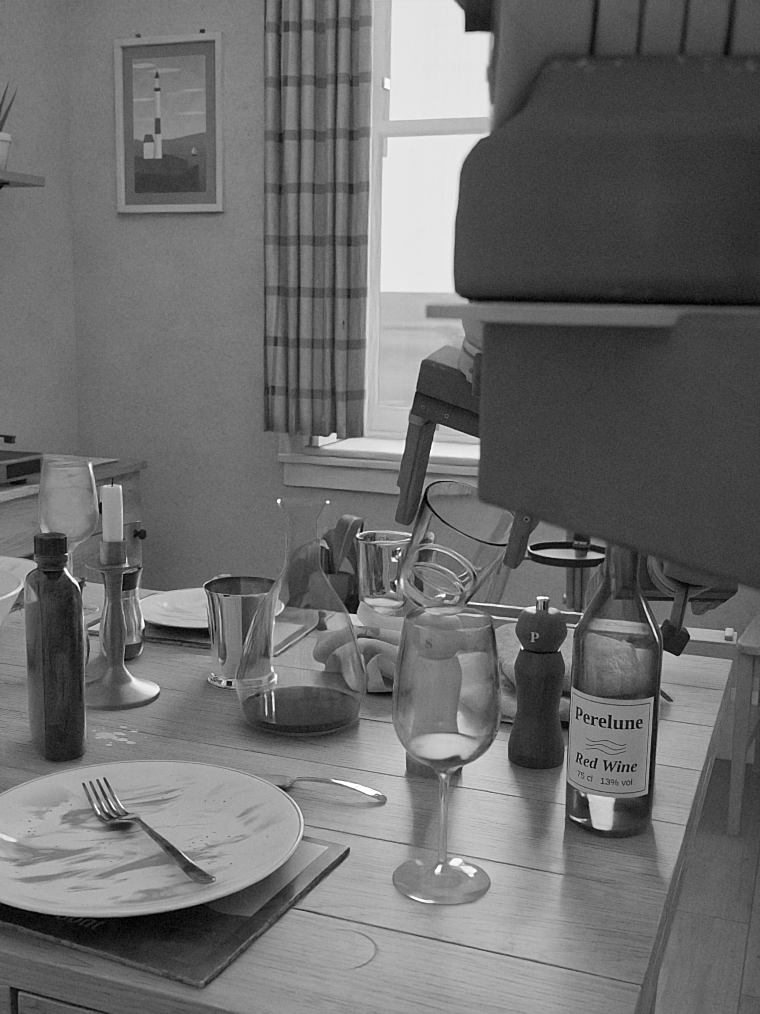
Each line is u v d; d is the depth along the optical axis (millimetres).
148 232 3545
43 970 782
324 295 3217
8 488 2801
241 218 3427
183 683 1348
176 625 1495
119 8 3464
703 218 366
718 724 1298
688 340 356
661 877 910
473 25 414
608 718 958
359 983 761
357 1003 740
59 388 3644
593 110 371
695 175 364
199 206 3446
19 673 1373
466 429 902
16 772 1089
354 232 3194
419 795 1054
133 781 1024
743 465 338
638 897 879
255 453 3530
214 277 3488
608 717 958
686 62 372
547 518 434
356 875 905
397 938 816
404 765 1121
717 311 363
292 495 3507
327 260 3195
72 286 3665
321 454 3417
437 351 914
